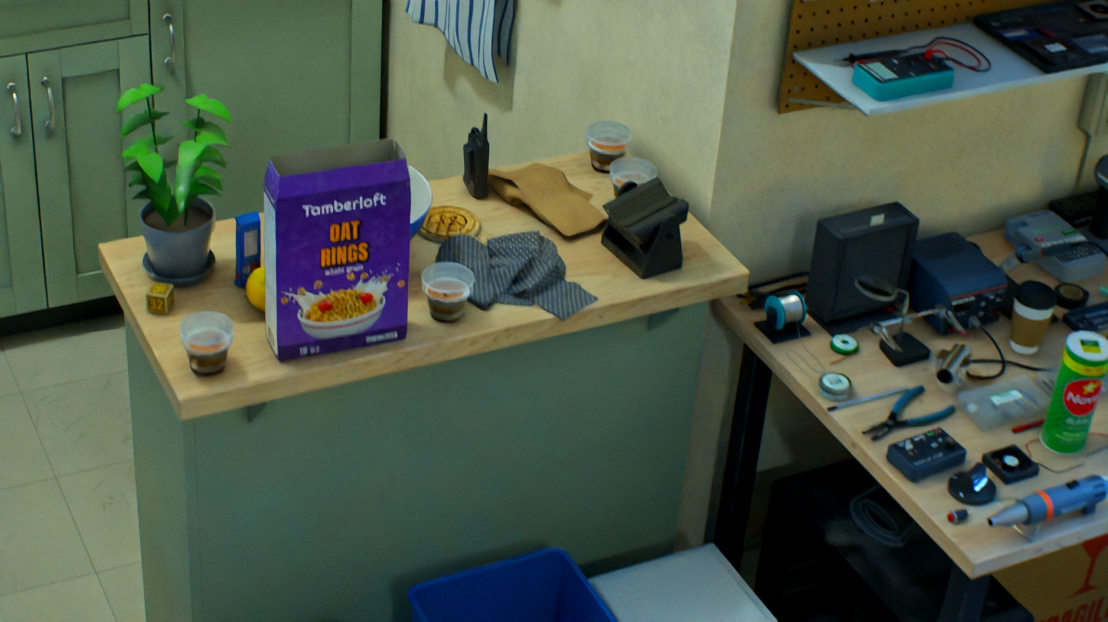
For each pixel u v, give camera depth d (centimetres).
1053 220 325.0
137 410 300.1
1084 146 331.7
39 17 381.1
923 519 263.7
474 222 296.9
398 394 286.4
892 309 302.7
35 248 407.1
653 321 298.5
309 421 281.9
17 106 383.4
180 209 271.7
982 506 264.3
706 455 331.2
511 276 282.3
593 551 322.6
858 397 285.3
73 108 394.8
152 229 274.5
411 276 284.9
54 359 417.4
